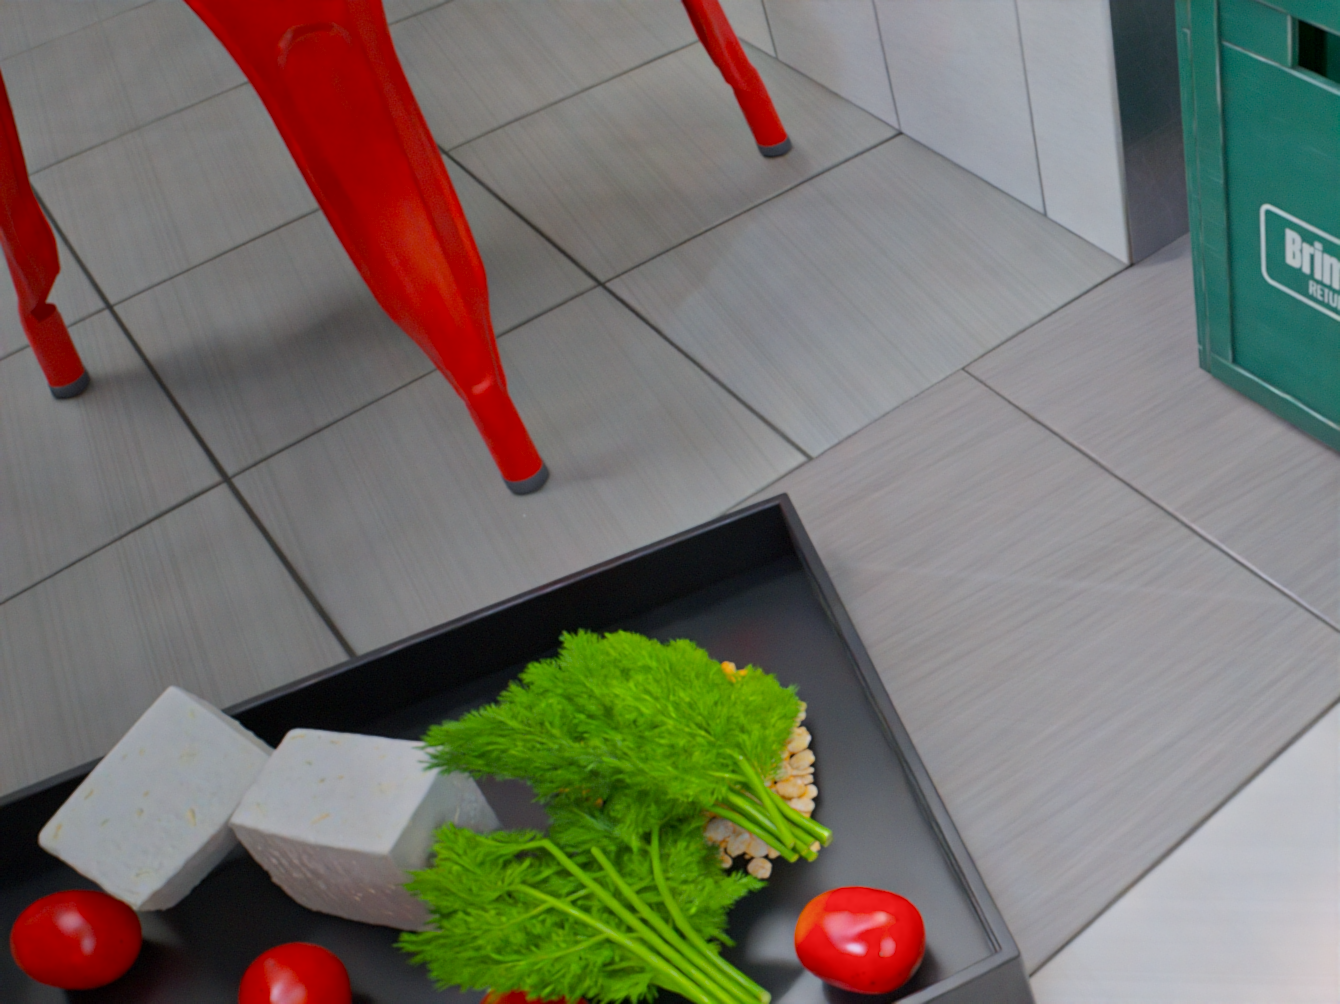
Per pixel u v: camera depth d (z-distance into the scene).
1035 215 1.194
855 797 0.785
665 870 0.696
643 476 0.976
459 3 1.479
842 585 0.908
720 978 0.629
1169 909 0.752
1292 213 0.884
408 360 1.063
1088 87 1.050
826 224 1.186
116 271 1.147
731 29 1.163
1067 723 0.835
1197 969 0.728
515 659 0.845
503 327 1.090
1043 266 1.144
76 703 0.832
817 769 0.798
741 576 0.898
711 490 0.967
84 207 1.217
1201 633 0.883
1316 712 0.841
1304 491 0.969
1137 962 0.730
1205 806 0.796
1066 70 1.057
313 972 0.659
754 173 1.240
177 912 0.724
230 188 1.233
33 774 0.795
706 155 1.261
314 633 0.875
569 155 1.263
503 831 0.756
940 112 1.216
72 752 0.807
